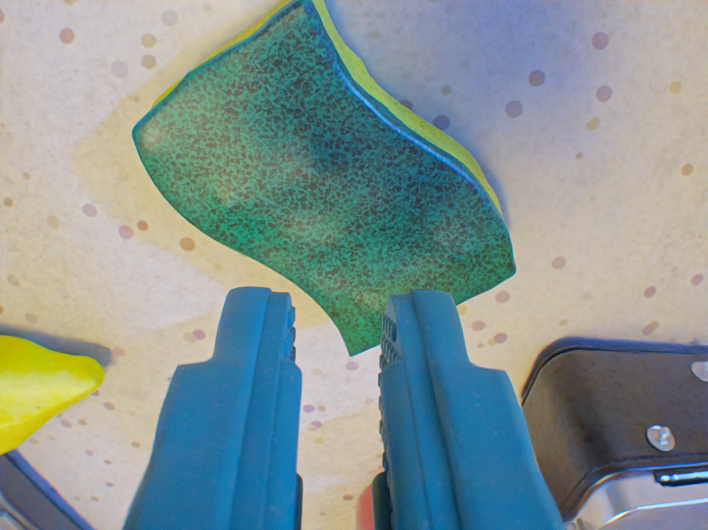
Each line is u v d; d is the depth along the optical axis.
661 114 0.183
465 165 0.173
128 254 0.216
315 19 0.143
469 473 0.063
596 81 0.177
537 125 0.187
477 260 0.186
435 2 0.165
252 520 0.057
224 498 0.059
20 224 0.207
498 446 0.067
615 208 0.204
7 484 0.273
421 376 0.080
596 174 0.197
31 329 0.238
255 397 0.075
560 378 0.223
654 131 0.186
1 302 0.229
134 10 0.165
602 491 0.185
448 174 0.169
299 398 0.078
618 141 0.189
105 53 0.172
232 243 0.182
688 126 0.185
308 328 0.236
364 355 0.244
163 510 0.057
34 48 0.169
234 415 0.070
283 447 0.068
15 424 0.226
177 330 0.237
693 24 0.164
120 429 0.274
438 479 0.063
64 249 0.214
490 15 0.166
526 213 0.206
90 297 0.227
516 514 0.057
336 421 0.268
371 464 0.287
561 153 0.192
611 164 0.194
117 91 0.179
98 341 0.241
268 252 0.186
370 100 0.158
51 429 0.277
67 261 0.217
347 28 0.170
